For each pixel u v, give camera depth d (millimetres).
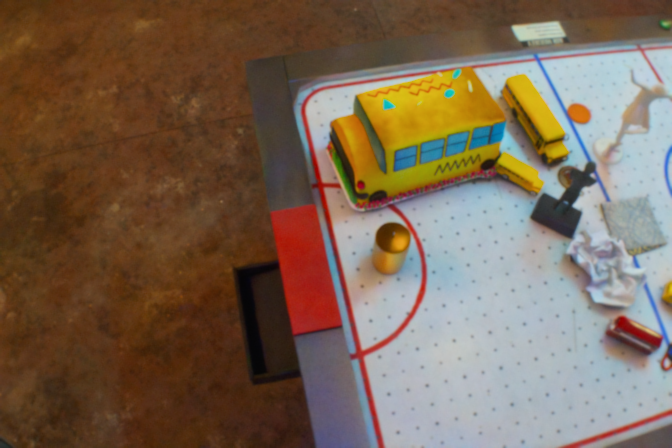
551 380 1026
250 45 2474
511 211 1194
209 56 2449
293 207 1180
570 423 987
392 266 1091
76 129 2280
